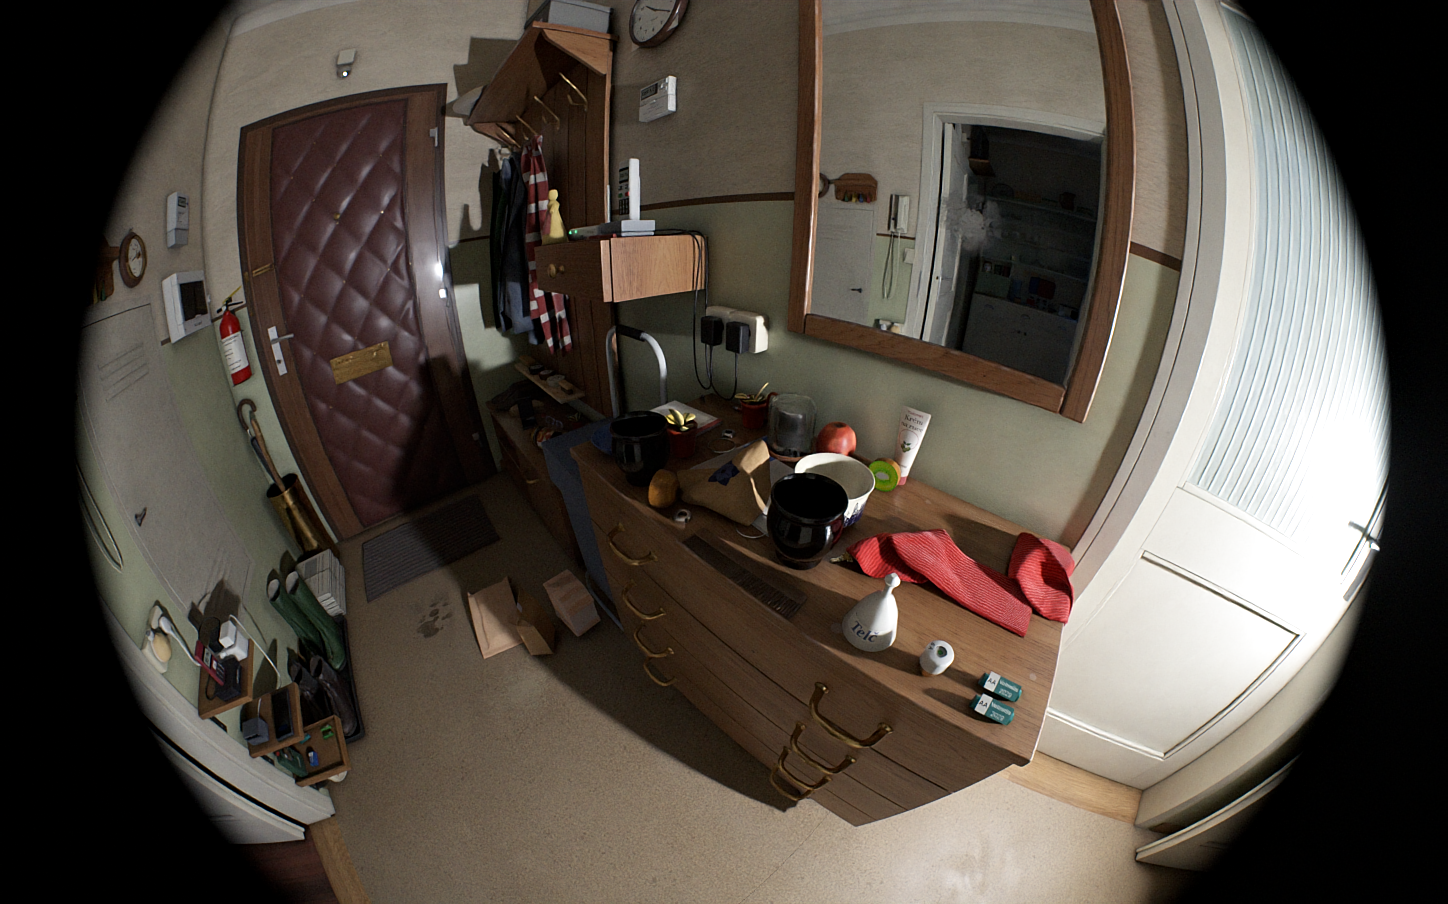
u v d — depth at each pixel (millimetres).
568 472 872
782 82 511
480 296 1533
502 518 1581
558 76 877
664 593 620
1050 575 383
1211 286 195
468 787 561
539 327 1386
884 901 362
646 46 640
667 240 699
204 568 297
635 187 665
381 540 1306
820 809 633
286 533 919
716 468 636
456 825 444
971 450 531
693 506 552
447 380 1525
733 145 635
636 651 1077
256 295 673
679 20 563
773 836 573
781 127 554
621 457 546
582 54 673
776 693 477
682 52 609
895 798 368
